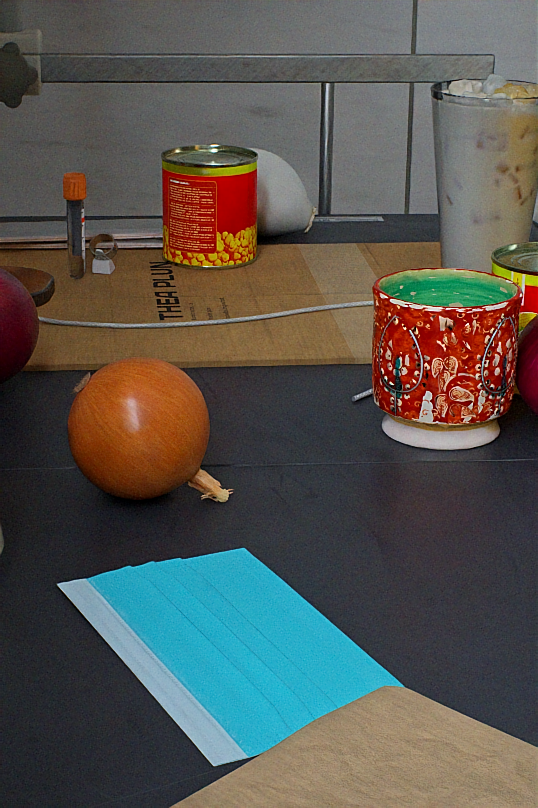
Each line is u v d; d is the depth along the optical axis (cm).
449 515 88.4
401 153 236.2
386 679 71.8
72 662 73.1
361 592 79.9
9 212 234.6
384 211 238.9
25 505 88.9
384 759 65.8
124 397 86.0
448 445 97.0
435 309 93.5
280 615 77.2
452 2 229.8
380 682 71.5
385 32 230.4
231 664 71.8
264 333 116.2
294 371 110.0
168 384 86.8
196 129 232.8
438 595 79.8
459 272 100.9
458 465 95.0
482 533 86.4
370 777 64.6
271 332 116.4
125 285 126.9
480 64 153.2
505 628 76.7
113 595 78.8
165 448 86.0
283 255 135.7
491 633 76.2
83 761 65.6
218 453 96.3
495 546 84.9
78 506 88.9
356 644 74.9
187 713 68.9
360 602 78.9
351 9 229.0
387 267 132.7
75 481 92.1
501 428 100.6
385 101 233.6
